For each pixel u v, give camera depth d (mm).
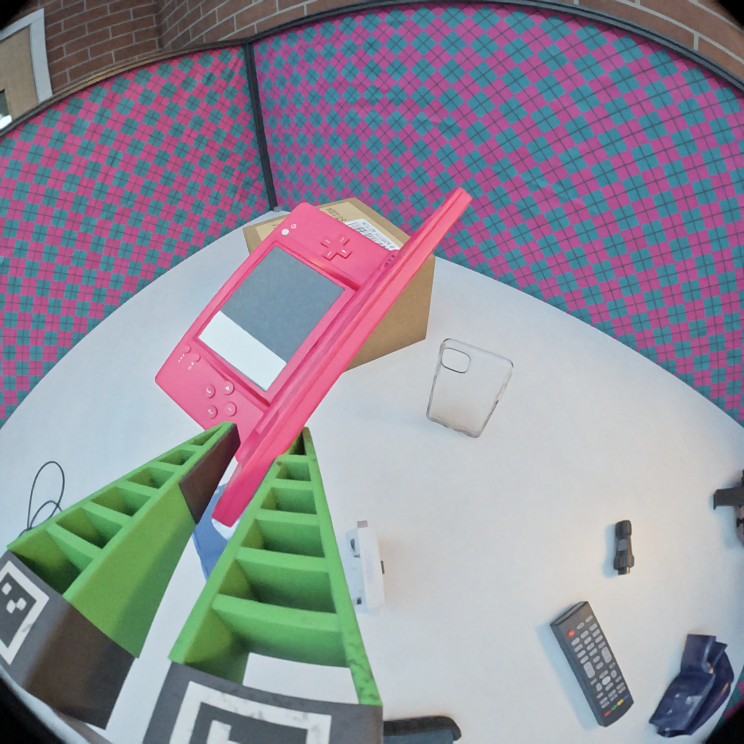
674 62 131
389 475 380
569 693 171
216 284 658
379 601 186
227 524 74
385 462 392
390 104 486
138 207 560
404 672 225
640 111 236
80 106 287
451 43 330
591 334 530
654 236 352
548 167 408
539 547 306
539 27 230
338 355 85
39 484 329
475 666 222
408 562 310
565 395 444
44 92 375
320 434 419
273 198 880
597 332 534
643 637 190
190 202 675
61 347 523
